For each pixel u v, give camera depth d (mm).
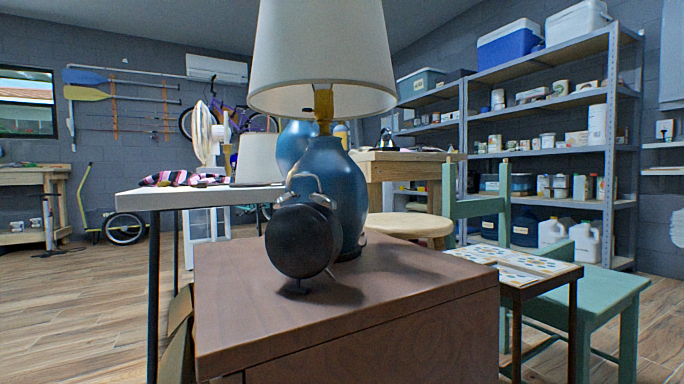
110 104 3489
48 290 1895
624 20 2025
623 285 756
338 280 388
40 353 1210
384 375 324
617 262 1962
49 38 3208
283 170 844
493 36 2512
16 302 1720
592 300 674
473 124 3082
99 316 1524
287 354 268
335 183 444
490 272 410
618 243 2106
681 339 1215
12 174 2788
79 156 3371
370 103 591
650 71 1923
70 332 1371
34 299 1757
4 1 2837
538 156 2558
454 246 952
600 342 1206
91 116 3408
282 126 4524
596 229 2074
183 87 3852
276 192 724
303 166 467
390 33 3652
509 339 1240
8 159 3093
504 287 512
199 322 284
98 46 3413
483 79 2731
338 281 384
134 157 3625
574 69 2299
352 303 318
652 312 1446
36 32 3157
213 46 3915
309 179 448
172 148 3819
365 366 310
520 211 2728
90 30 3373
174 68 3793
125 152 3579
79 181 3380
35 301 1728
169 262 2462
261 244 598
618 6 2050
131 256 2674
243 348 247
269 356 259
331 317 289
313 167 456
